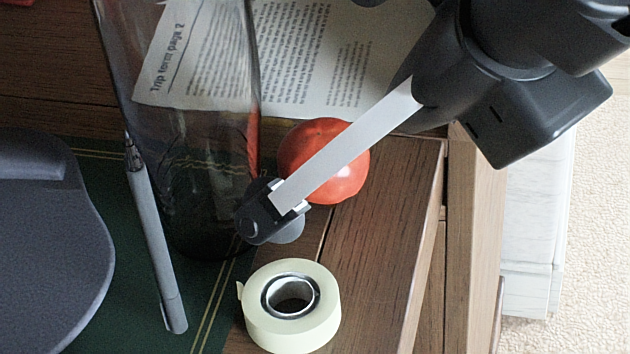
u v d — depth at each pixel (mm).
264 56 780
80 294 626
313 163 499
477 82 411
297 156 637
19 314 619
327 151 488
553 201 1384
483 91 416
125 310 623
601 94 413
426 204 666
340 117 727
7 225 670
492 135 432
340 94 744
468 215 753
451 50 410
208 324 612
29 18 835
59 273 639
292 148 642
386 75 755
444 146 711
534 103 405
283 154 646
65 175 700
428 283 819
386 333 599
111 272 639
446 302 829
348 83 752
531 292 1497
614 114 1830
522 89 405
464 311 832
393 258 637
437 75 421
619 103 1848
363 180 648
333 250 645
